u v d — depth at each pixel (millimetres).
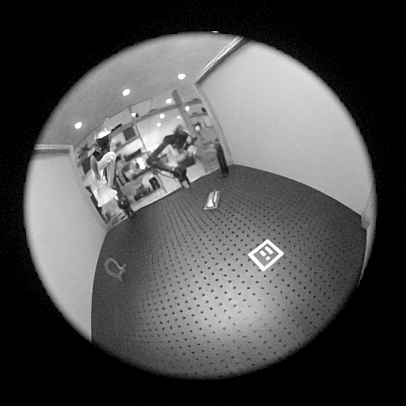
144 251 473
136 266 405
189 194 788
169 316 202
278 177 585
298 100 171
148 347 87
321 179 310
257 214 430
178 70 754
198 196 721
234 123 682
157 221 649
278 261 247
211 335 132
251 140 657
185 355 75
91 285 301
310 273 155
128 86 681
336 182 217
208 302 227
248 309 172
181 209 664
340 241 134
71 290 132
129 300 256
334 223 193
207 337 128
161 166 856
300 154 377
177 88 1477
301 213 327
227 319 167
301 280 159
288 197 426
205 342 114
